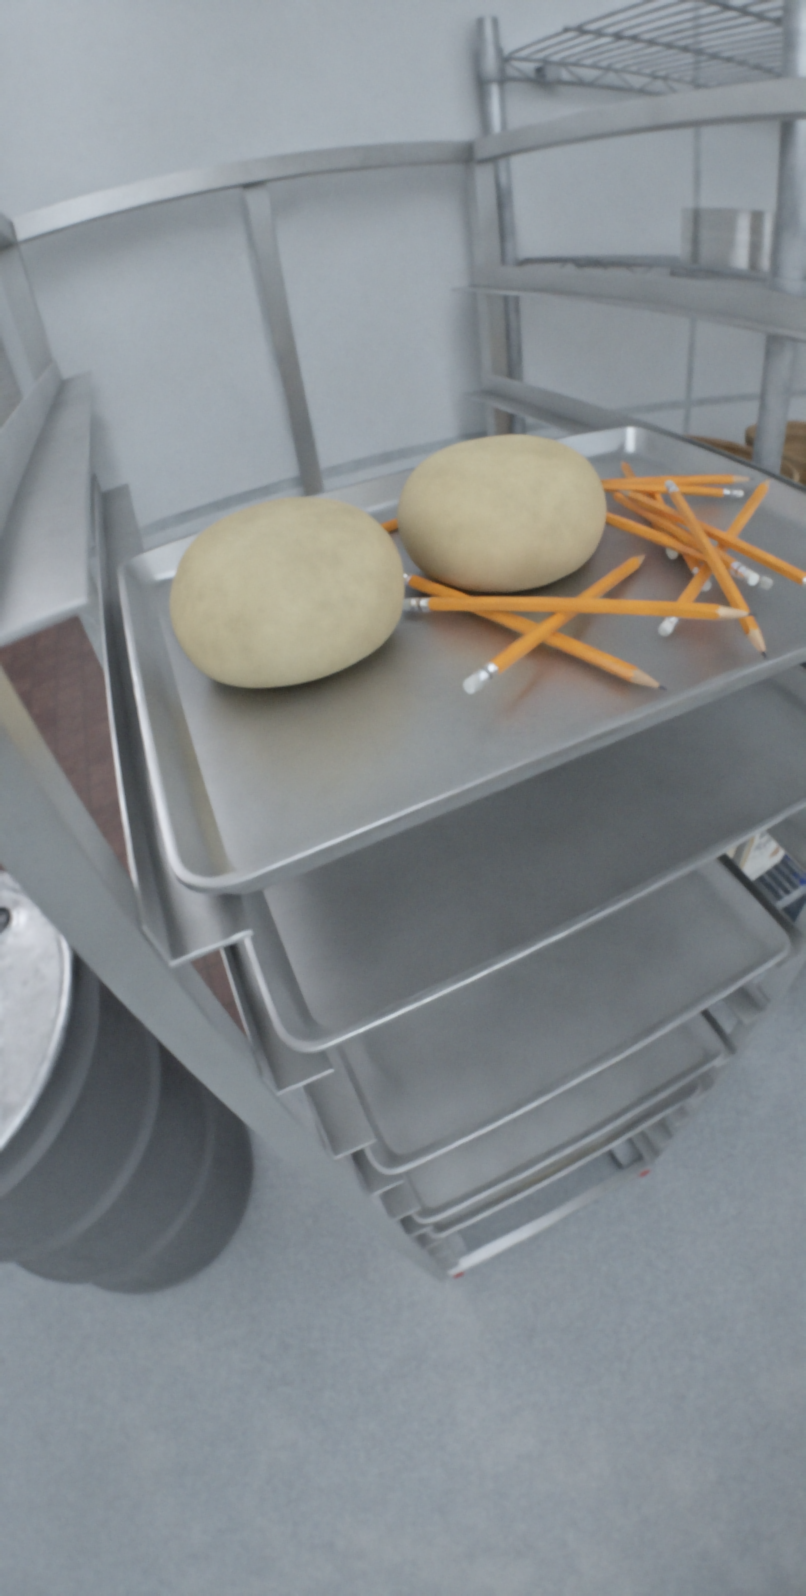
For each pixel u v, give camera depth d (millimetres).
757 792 430
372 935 388
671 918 680
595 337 800
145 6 351
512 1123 807
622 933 676
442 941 380
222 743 309
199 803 279
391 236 619
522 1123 805
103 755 2672
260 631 286
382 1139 557
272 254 560
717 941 654
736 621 338
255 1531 908
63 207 431
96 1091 917
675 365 874
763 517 431
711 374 906
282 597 282
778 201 338
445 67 491
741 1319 1125
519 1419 1053
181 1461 1011
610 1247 1284
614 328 799
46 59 353
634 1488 920
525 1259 1291
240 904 245
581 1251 1288
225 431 705
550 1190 1393
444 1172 772
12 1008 897
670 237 724
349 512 313
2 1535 847
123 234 509
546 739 286
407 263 648
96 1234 970
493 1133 801
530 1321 1196
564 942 677
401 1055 612
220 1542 888
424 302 689
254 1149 1524
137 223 507
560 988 642
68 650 3380
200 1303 1264
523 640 307
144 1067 1085
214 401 675
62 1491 939
